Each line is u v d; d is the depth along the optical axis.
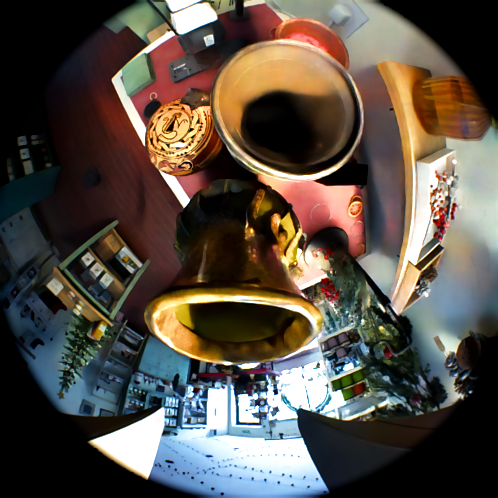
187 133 0.195
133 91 0.177
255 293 0.076
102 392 0.770
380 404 0.336
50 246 1.045
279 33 0.072
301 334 0.130
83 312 0.598
